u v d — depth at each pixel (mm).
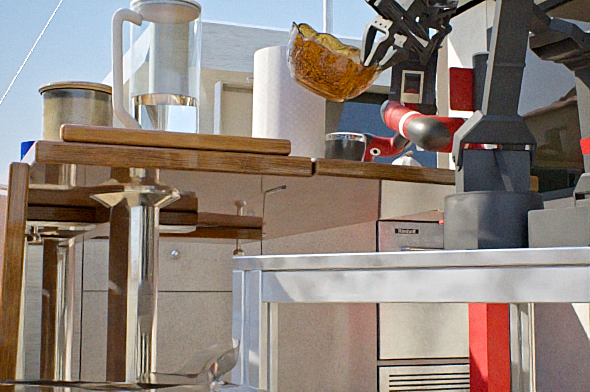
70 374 2168
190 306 3450
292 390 3568
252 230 2087
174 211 1697
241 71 6544
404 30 1434
